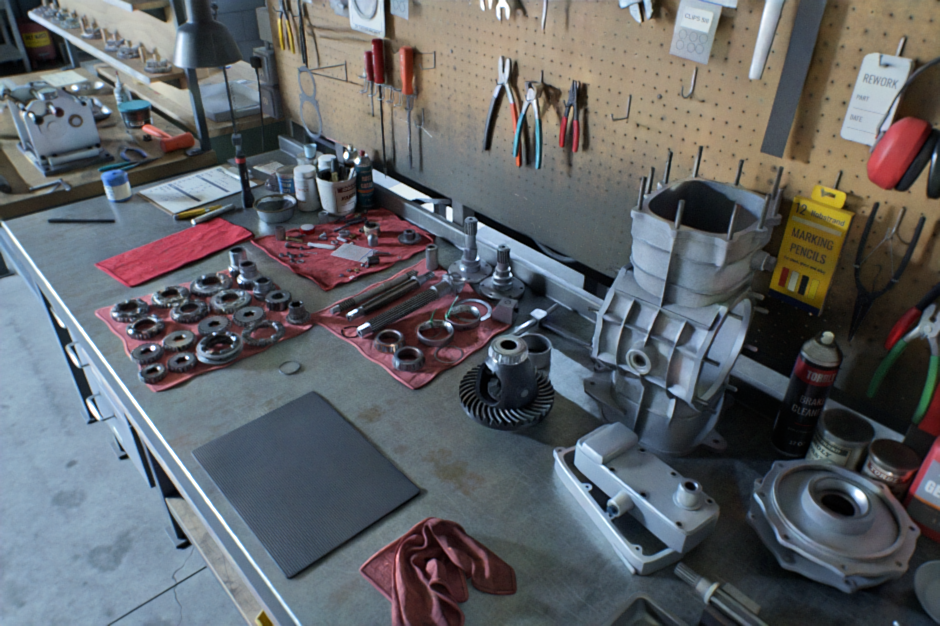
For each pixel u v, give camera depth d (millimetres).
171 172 2359
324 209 2014
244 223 1967
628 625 951
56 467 2388
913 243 1016
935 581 1003
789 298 1191
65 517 2211
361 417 1301
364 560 1040
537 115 1456
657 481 1074
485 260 1790
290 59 2225
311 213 2024
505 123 1592
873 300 1092
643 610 965
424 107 1796
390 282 1670
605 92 1351
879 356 1135
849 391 1197
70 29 2804
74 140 2304
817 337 1133
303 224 1965
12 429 2541
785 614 972
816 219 1100
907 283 1061
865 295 1096
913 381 1108
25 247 1839
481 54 1569
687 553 1055
